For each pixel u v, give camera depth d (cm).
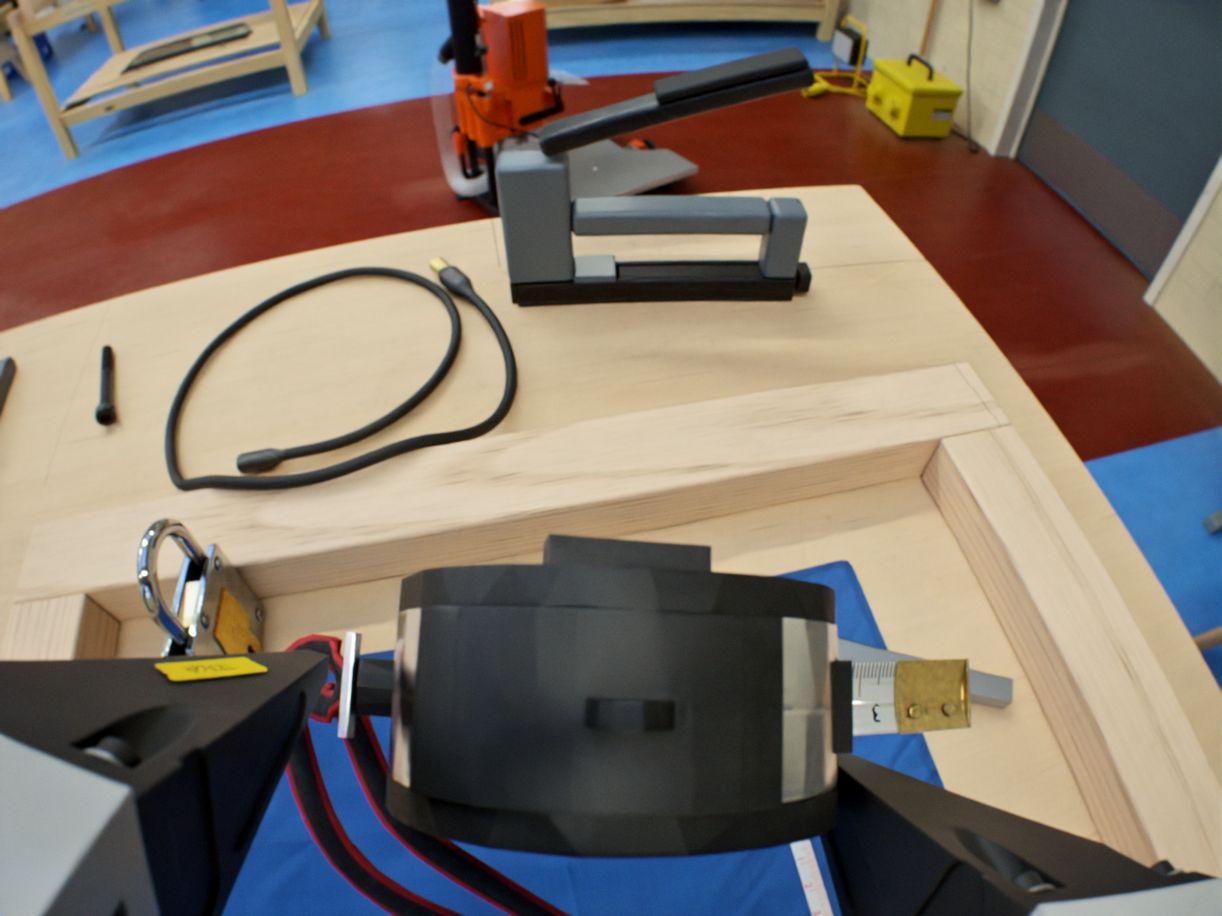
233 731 7.0
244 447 32.9
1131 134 180.5
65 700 5.9
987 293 180.3
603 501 27.6
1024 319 173.7
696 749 7.7
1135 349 168.4
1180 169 165.6
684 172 201.4
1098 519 30.5
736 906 20.5
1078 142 204.7
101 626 24.9
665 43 303.7
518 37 159.4
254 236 196.8
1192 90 151.1
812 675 9.0
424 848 11.9
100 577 24.6
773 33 321.5
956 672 14.7
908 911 7.8
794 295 40.6
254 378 36.1
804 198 48.1
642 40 306.3
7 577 27.5
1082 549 26.0
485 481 28.0
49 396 35.6
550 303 39.5
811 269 42.4
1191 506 134.1
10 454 32.6
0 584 27.3
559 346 37.5
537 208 34.3
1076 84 196.6
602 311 39.3
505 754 7.6
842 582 28.3
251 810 8.1
